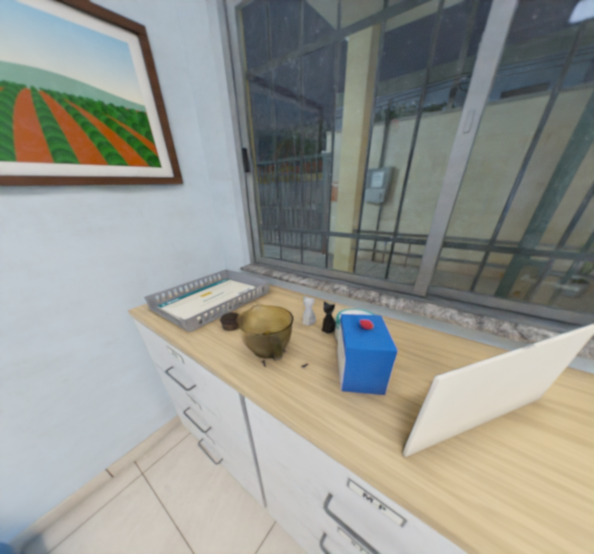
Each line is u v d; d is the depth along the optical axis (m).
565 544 0.275
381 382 0.460
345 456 0.373
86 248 0.763
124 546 0.859
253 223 1.043
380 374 0.449
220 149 0.912
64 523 0.926
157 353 0.868
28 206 0.639
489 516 0.300
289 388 0.503
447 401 0.314
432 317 0.658
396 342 0.636
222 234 1.137
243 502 0.968
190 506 0.962
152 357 0.957
